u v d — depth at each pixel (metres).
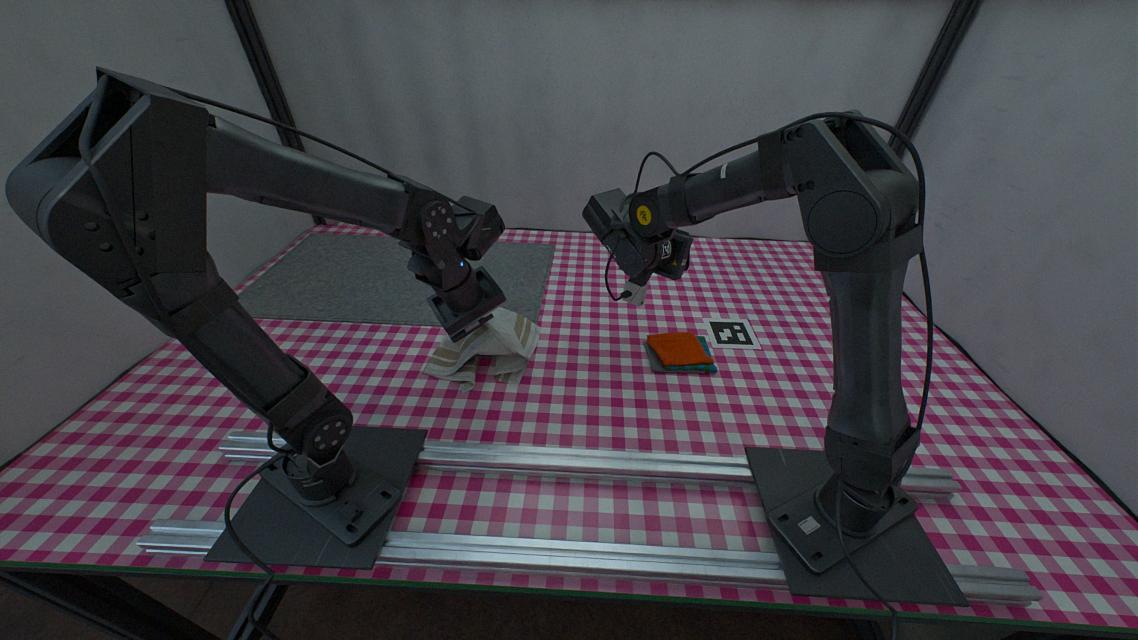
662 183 1.112
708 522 0.542
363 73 0.979
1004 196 0.759
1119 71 0.608
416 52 0.948
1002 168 0.765
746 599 0.473
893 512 0.511
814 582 0.456
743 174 0.421
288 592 1.212
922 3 0.860
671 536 0.526
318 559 0.461
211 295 0.324
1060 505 0.575
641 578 0.477
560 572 0.479
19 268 0.589
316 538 0.479
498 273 1.004
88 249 0.253
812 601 0.474
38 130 0.602
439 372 0.739
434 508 0.547
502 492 0.567
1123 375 0.587
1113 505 0.578
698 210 0.481
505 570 0.480
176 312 0.309
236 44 0.911
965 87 0.853
